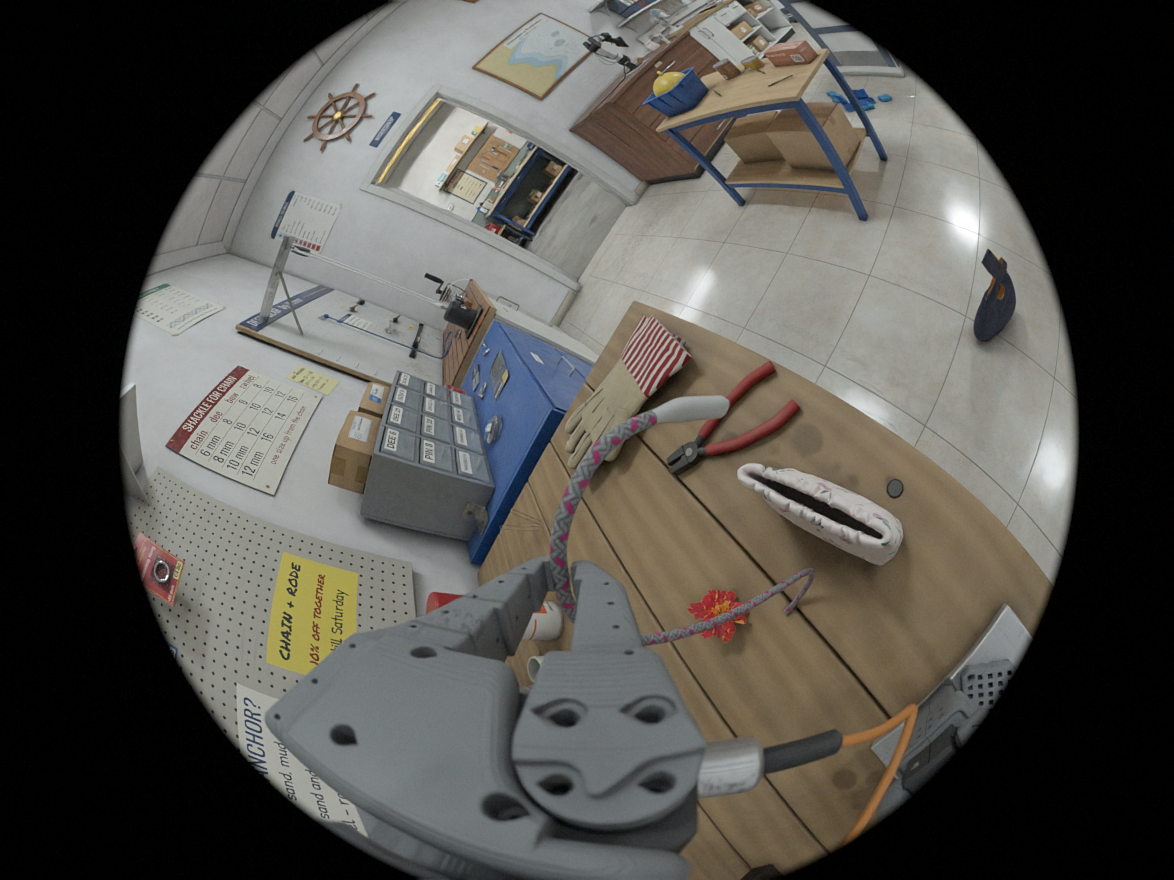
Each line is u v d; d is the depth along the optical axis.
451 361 1.652
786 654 0.235
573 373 1.165
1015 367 0.420
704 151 1.850
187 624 0.147
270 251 1.512
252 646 0.252
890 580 0.188
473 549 0.814
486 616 0.070
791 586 0.259
